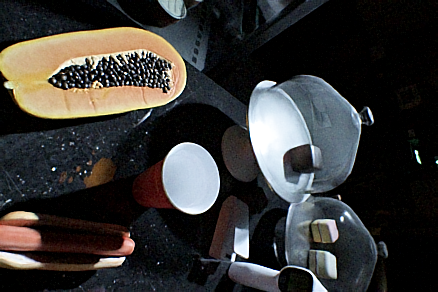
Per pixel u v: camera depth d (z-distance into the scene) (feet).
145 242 0.984
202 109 1.434
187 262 1.107
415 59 9.091
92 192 0.882
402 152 7.327
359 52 9.615
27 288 0.694
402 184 8.380
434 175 7.756
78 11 1.009
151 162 1.093
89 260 0.749
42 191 0.774
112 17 1.125
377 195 8.830
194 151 0.877
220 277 1.229
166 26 1.613
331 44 10.866
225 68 1.599
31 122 0.796
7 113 0.756
